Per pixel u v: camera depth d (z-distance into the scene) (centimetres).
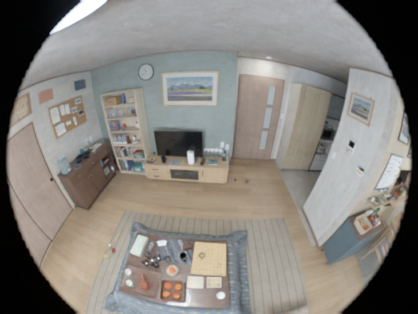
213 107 250.1
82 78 194.2
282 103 288.8
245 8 54.4
